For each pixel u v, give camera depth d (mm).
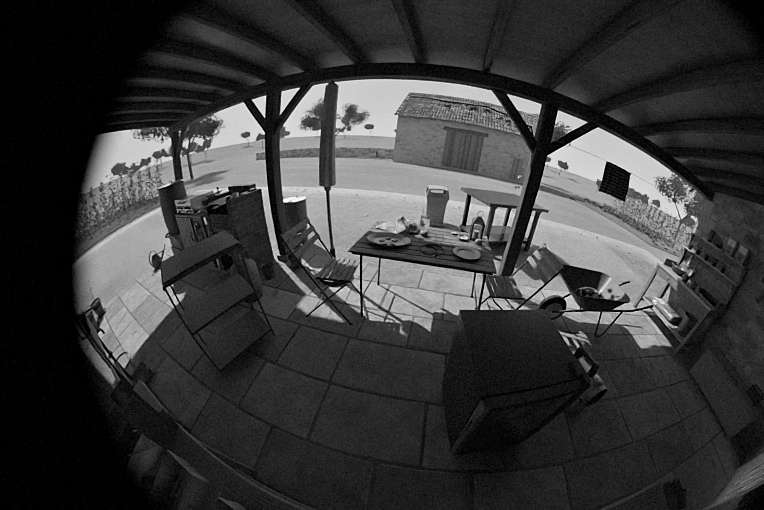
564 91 1526
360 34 948
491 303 2386
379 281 2372
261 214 1917
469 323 945
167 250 1712
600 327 2287
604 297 2162
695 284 1762
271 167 1719
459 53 1270
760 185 680
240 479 188
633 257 5337
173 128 1018
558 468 964
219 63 557
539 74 1362
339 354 1479
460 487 857
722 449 664
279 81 1222
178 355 799
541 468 972
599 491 779
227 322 1317
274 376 1135
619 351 1955
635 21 350
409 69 1348
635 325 2413
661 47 445
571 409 1293
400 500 740
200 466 143
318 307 1656
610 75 975
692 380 1534
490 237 3593
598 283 2291
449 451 1045
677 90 623
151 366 535
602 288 2247
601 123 1513
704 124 754
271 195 1889
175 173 1427
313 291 2000
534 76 1423
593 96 1402
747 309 1107
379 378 1397
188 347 914
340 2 548
